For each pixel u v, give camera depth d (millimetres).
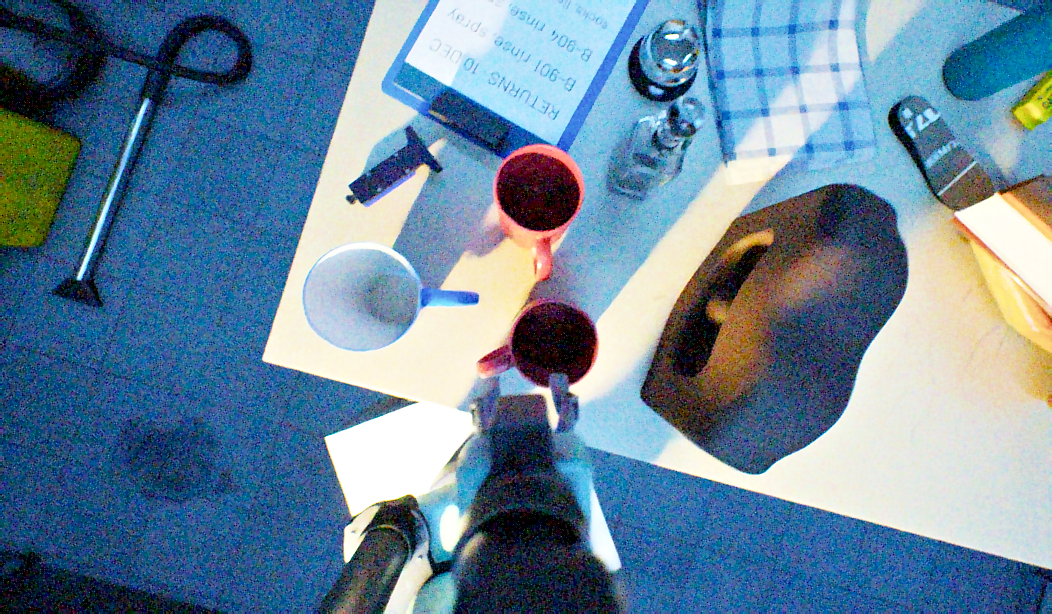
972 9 417
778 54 394
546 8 381
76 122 1045
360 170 369
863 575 1168
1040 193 344
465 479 121
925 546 1183
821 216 255
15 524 1012
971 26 417
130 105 1056
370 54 373
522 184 369
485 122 361
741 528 1145
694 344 353
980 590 1192
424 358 370
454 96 368
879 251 233
